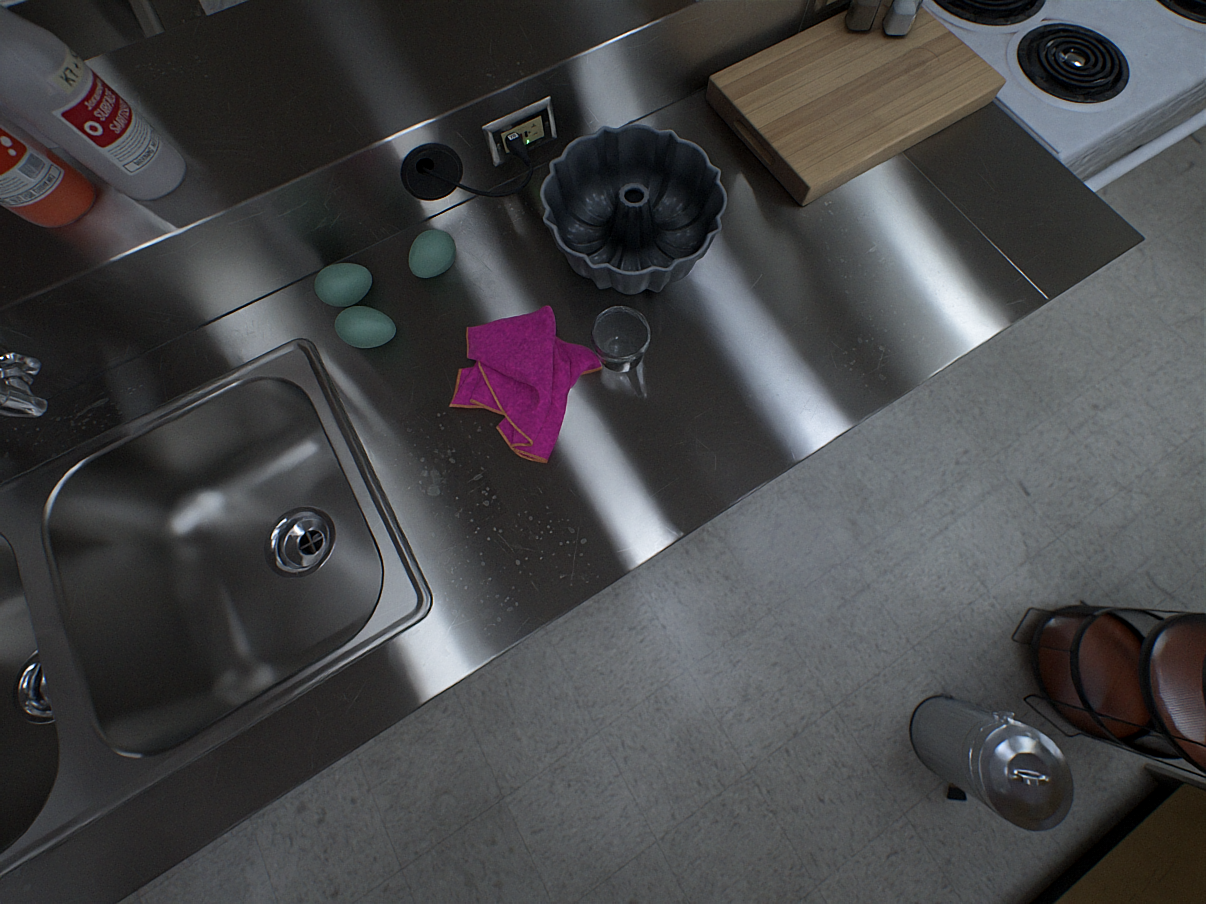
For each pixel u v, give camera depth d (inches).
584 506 25.23
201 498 32.17
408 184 27.69
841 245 30.04
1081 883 46.02
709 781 52.34
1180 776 49.48
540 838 50.80
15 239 23.20
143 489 29.27
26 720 28.83
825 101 31.31
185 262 24.76
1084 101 33.28
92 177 24.30
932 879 49.82
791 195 31.05
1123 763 52.90
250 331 28.21
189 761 21.75
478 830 50.99
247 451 31.94
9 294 22.30
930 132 31.98
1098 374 66.59
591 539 24.73
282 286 28.97
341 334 26.14
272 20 27.63
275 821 51.20
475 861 50.20
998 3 35.78
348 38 27.22
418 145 26.23
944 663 55.82
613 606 57.59
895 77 31.94
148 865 20.66
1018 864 50.20
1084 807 51.69
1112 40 35.28
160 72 26.43
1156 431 64.17
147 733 23.32
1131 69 34.34
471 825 51.12
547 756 53.00
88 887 20.44
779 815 51.43
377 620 23.51
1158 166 77.31
